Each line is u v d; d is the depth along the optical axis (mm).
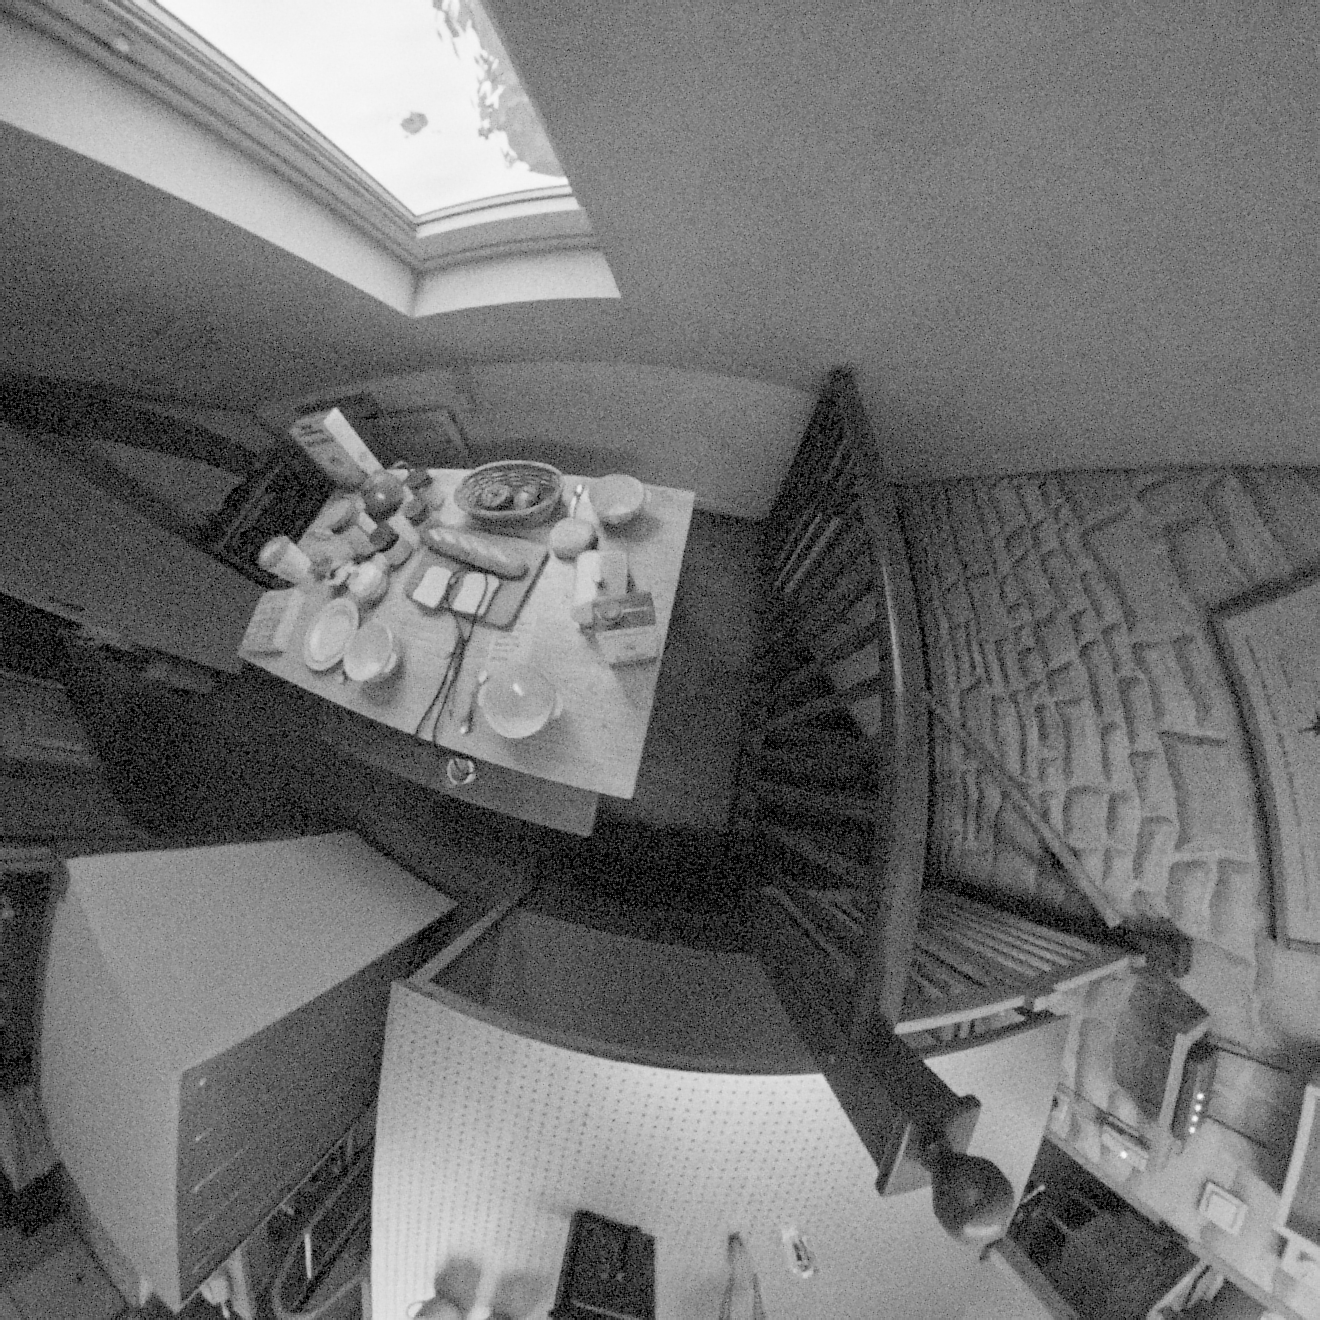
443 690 599
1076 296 224
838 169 218
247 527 1406
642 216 370
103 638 1259
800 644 930
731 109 166
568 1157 247
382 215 374
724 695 1375
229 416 1061
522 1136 259
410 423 1309
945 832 1131
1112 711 572
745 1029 710
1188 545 374
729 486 1563
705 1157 256
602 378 1125
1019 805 741
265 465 1288
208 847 470
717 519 1736
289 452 1397
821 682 2732
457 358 1002
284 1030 269
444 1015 347
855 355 696
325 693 578
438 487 752
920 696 419
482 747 562
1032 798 780
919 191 206
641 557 728
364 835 1064
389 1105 246
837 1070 236
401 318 660
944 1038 661
